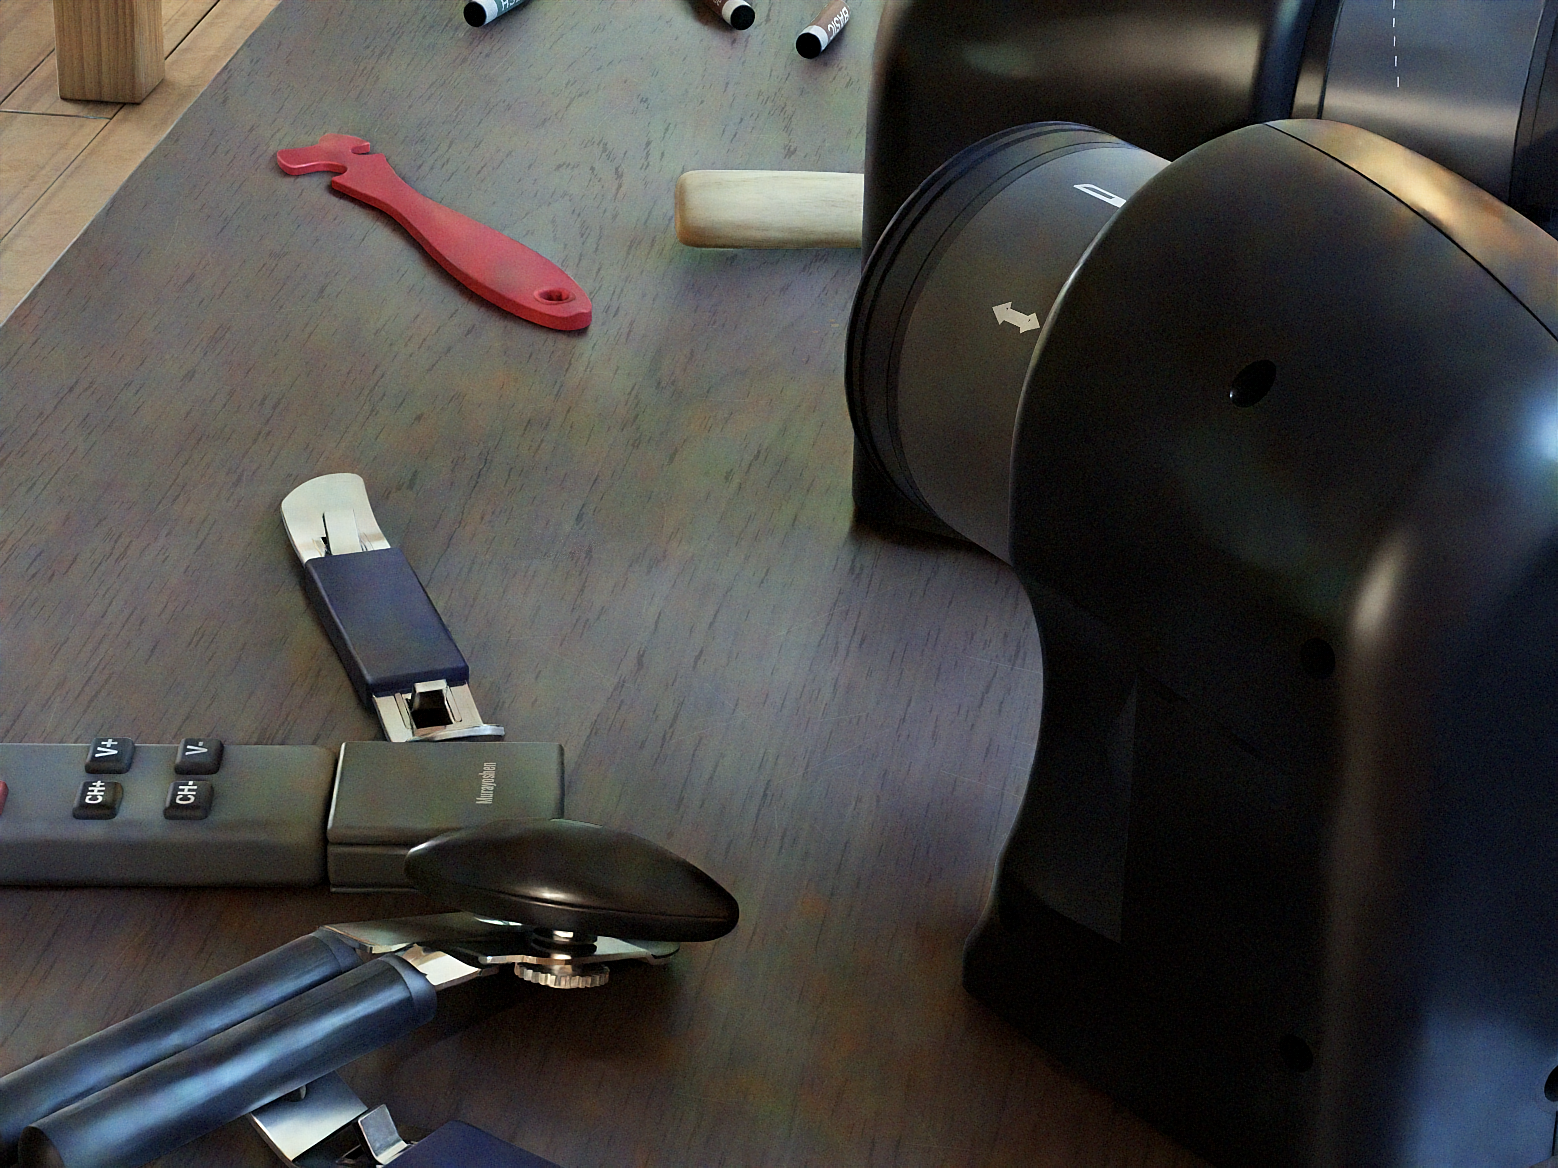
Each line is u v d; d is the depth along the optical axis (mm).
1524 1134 856
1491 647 790
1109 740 873
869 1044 909
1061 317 846
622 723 1044
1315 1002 822
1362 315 806
